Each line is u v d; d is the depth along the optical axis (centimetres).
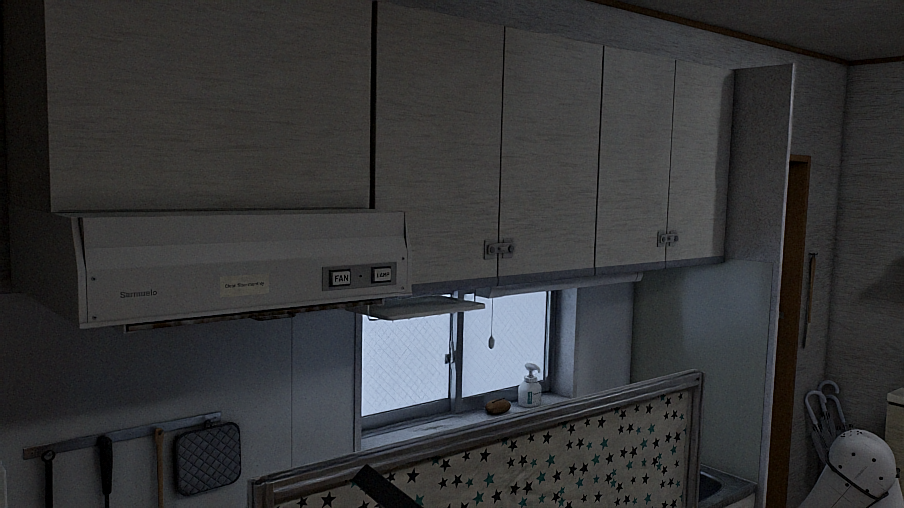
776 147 233.0
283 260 129.9
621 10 257.2
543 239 192.5
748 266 241.7
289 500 123.2
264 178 142.5
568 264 199.5
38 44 120.6
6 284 147.7
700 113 231.6
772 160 234.2
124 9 124.0
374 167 158.3
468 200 175.2
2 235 146.5
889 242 358.8
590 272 205.2
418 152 164.8
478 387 244.6
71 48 119.6
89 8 120.7
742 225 242.8
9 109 140.7
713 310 252.0
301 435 192.8
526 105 184.2
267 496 117.4
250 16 137.8
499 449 152.3
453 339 236.8
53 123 119.0
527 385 248.1
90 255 110.9
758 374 240.9
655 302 269.4
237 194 139.4
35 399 152.7
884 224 360.1
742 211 242.6
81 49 120.5
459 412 240.1
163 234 117.7
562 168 194.5
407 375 229.1
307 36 145.4
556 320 262.7
